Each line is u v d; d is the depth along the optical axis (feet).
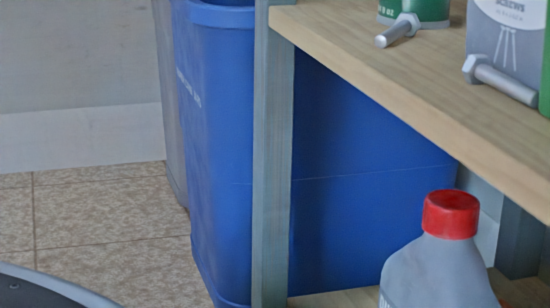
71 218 4.121
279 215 2.530
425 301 1.762
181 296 3.416
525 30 1.488
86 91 4.702
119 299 3.375
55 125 4.672
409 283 1.833
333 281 3.192
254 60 2.456
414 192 3.128
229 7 2.613
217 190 2.974
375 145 2.981
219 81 2.756
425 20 2.002
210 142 2.897
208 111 2.849
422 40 1.888
